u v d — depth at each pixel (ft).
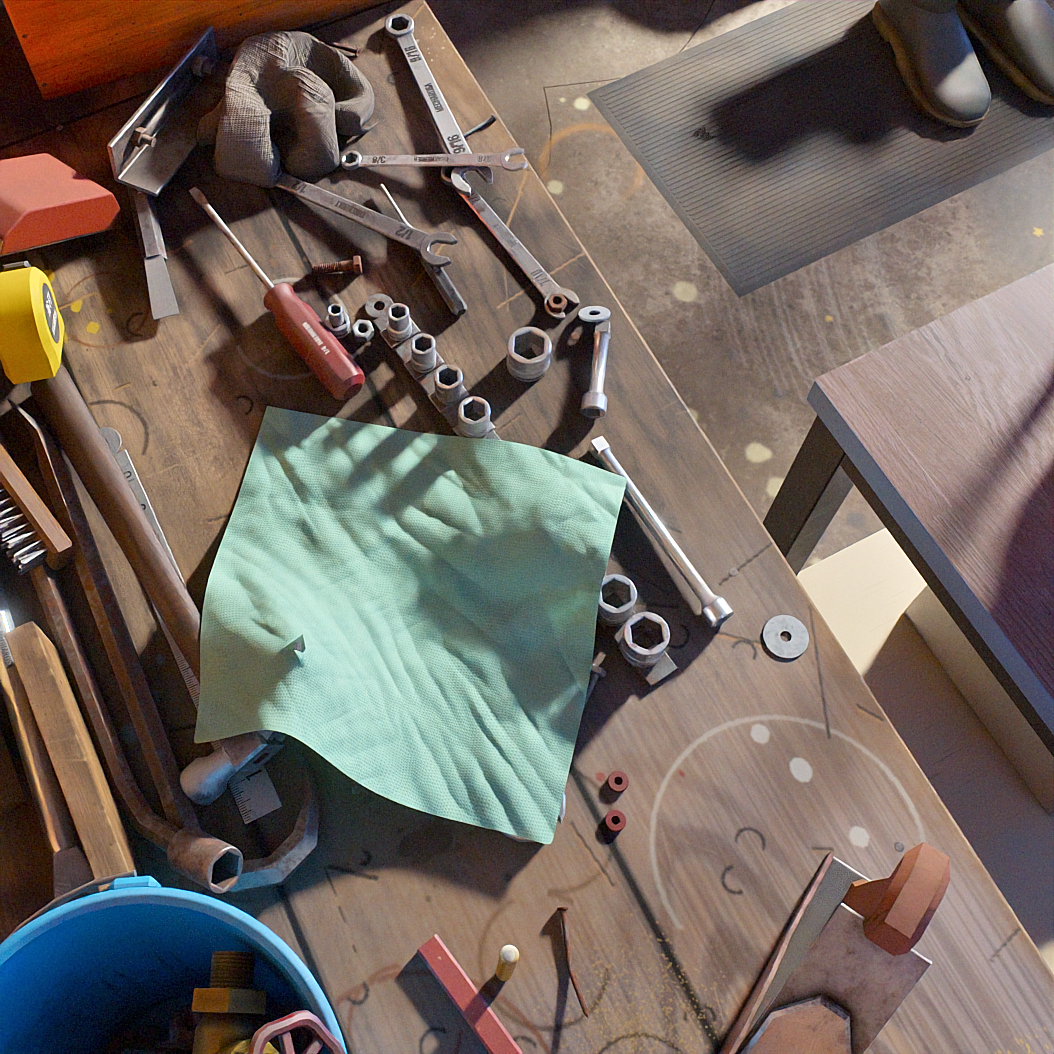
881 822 2.699
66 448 3.080
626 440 3.102
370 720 2.732
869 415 3.586
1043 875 4.827
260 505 3.063
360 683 2.753
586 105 7.449
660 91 7.451
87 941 2.154
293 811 2.758
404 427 3.143
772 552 2.966
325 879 2.695
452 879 2.685
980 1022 2.529
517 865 2.691
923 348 3.670
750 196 7.114
